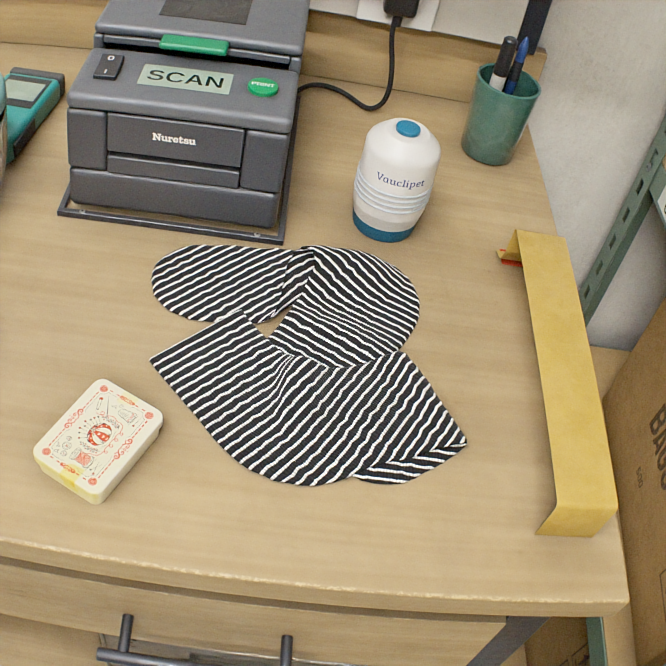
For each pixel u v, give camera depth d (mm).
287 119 653
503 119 832
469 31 868
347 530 554
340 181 816
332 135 870
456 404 647
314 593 528
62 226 707
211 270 697
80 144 668
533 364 691
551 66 947
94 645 1107
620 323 1273
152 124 654
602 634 926
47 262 674
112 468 531
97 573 524
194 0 727
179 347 634
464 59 923
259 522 546
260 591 529
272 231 748
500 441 629
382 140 698
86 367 608
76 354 615
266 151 672
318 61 933
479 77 825
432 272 748
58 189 740
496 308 730
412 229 772
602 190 1082
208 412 598
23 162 759
